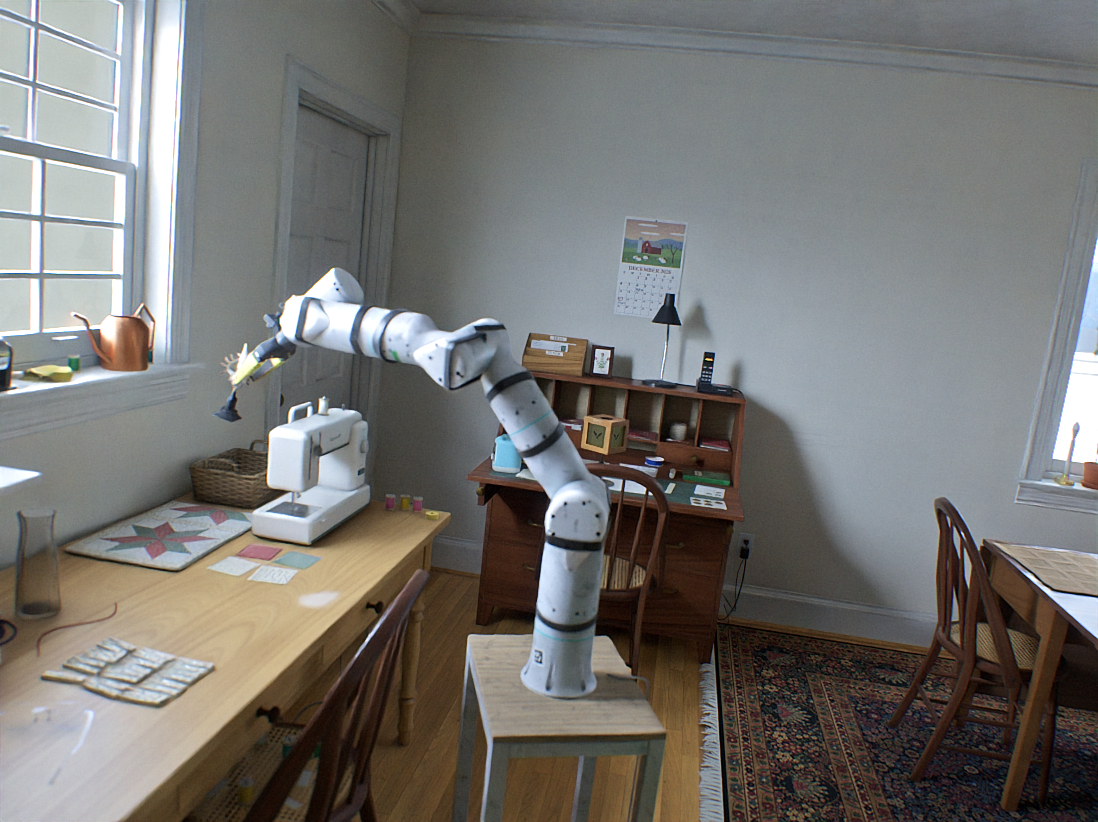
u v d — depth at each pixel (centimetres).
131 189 210.7
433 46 363.3
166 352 222.7
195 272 230.9
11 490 144.3
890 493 358.7
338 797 157.1
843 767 264.3
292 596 174.7
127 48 205.2
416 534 223.6
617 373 371.8
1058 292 332.8
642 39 343.6
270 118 258.6
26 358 183.4
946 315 343.1
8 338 177.4
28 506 179.3
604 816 228.7
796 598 372.2
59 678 130.5
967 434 349.0
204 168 227.8
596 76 353.1
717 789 245.4
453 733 262.3
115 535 194.6
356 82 317.1
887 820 237.9
